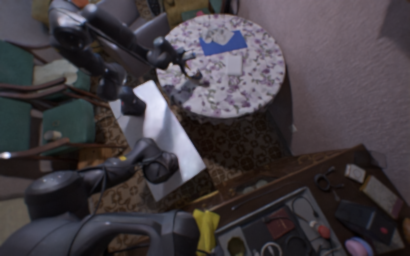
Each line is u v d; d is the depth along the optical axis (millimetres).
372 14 652
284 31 1142
